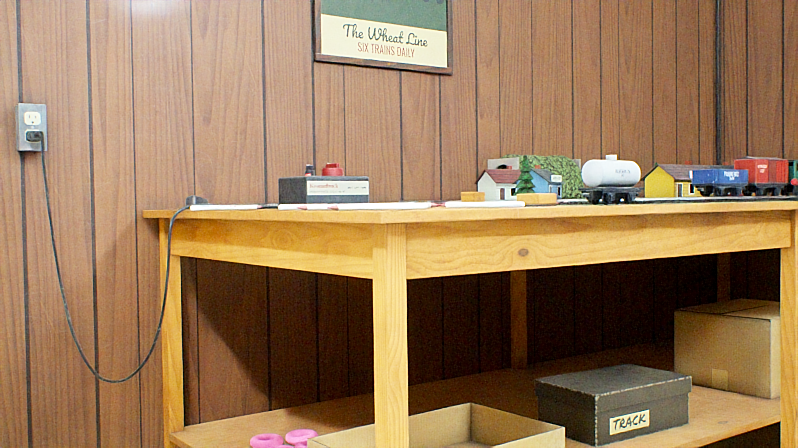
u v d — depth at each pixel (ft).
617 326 10.184
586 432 6.062
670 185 6.562
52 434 6.274
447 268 4.318
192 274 6.915
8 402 6.087
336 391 7.776
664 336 10.747
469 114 8.703
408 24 8.184
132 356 6.626
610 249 5.088
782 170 6.563
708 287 11.313
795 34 10.461
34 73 6.159
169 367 6.512
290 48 7.431
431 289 8.435
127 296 6.595
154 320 6.729
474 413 6.149
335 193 6.026
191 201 6.271
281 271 7.411
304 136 7.530
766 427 9.008
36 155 6.176
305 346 7.570
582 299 9.796
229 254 5.601
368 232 4.225
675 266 10.864
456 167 8.608
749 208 5.749
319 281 7.647
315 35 7.527
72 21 6.314
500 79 8.958
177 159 6.823
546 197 4.904
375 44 7.953
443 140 8.499
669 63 10.721
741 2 11.043
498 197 7.643
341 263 4.445
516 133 9.113
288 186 6.079
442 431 6.009
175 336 6.537
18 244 6.111
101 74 6.448
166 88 6.758
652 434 6.303
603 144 9.977
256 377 7.281
